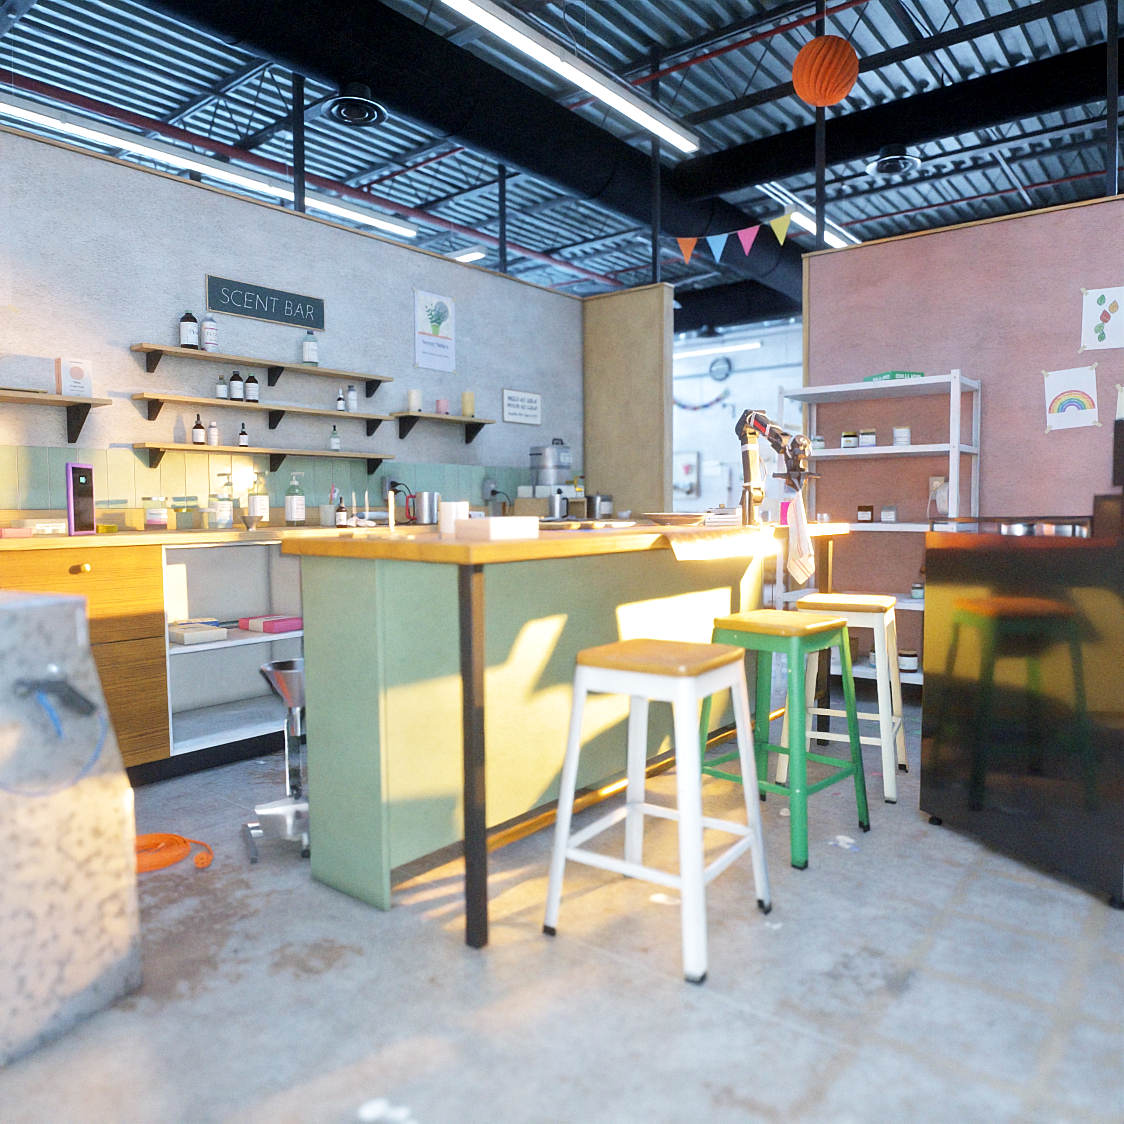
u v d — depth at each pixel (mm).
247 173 5003
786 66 5631
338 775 2165
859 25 5112
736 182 5598
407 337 4588
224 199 3734
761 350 10940
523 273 10533
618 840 2519
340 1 3619
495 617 2353
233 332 3795
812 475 3038
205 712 3634
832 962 1827
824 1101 1392
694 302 9215
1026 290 4077
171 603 3605
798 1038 1563
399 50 3892
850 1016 1629
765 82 5832
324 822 2215
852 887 2189
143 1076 1458
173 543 2984
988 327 4193
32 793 1495
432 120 4283
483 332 5043
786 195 6650
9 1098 1393
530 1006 1676
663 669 1805
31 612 1520
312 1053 1527
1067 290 3967
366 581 2050
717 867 1850
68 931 1592
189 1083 1441
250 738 3365
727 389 11270
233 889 2197
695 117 5293
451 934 1965
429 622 2162
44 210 3165
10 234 3078
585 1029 1599
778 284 7547
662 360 5406
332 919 2037
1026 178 7543
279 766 3256
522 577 2436
